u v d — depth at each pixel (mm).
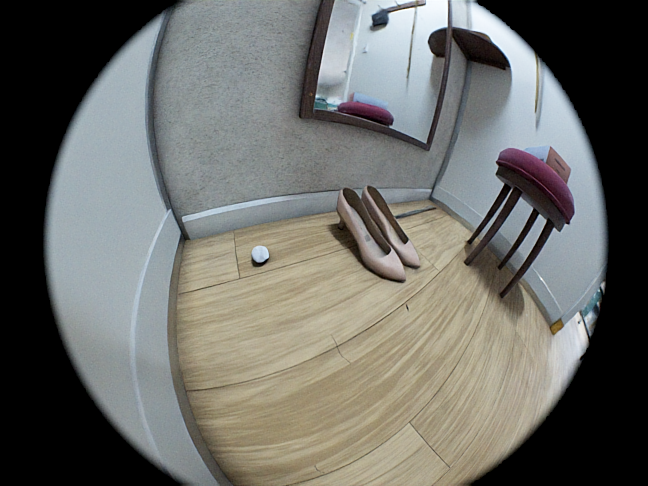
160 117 129
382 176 549
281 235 403
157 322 125
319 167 412
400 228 435
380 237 388
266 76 194
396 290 319
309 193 449
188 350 155
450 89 355
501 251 490
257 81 194
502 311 269
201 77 127
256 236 386
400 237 445
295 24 110
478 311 278
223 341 189
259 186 365
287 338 219
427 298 308
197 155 235
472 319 260
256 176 344
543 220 243
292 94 248
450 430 75
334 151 398
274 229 417
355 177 495
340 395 159
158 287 158
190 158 229
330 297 290
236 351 184
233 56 127
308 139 343
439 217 674
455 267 403
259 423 106
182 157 216
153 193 182
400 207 657
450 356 198
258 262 321
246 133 265
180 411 61
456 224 664
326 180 452
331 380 176
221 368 155
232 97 195
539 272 275
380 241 393
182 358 140
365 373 187
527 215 328
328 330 240
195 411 83
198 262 291
